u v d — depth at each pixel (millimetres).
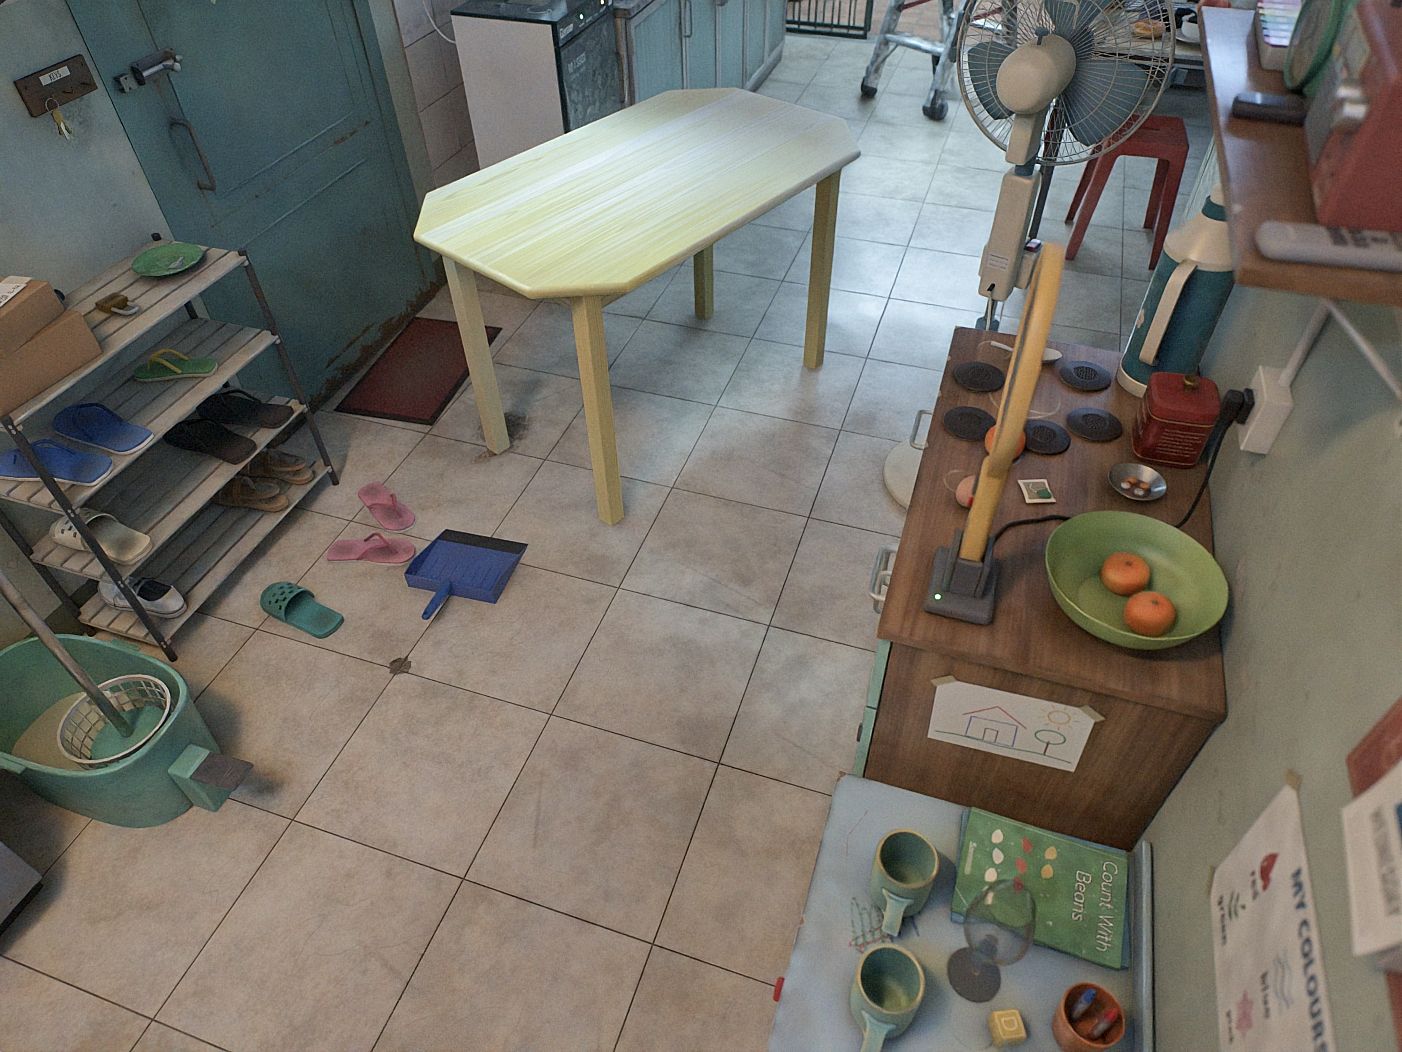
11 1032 1608
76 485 1876
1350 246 765
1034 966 1231
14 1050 1588
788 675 2134
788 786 1931
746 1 4236
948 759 1400
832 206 2617
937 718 1337
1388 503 858
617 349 3097
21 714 1958
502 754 1993
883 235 3648
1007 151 1886
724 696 2094
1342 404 1011
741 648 2191
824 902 1295
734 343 3115
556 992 1645
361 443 2755
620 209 2193
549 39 2732
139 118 2086
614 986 1652
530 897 1768
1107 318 3201
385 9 2787
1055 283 900
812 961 1239
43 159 1903
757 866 1808
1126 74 1804
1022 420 942
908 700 1332
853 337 3133
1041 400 1595
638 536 2463
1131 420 1553
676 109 2638
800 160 2381
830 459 2680
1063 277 3402
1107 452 1494
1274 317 1311
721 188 2269
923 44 4399
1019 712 1268
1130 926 1267
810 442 2736
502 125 2975
